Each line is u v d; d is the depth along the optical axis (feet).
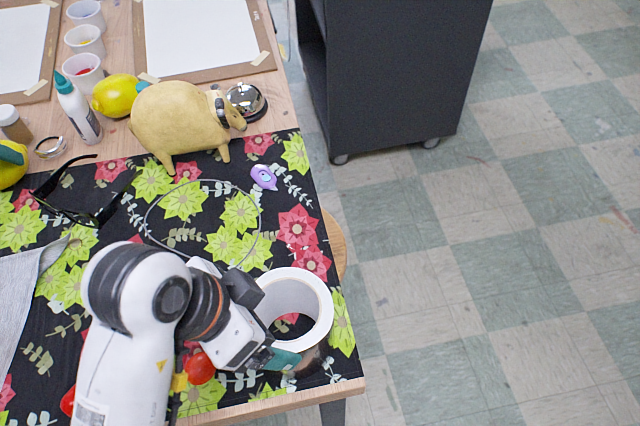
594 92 6.406
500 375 4.356
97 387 1.167
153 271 1.154
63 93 2.570
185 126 2.373
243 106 2.807
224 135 2.517
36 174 2.709
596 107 6.245
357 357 2.048
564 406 4.189
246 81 3.105
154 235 2.444
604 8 7.451
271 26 3.436
